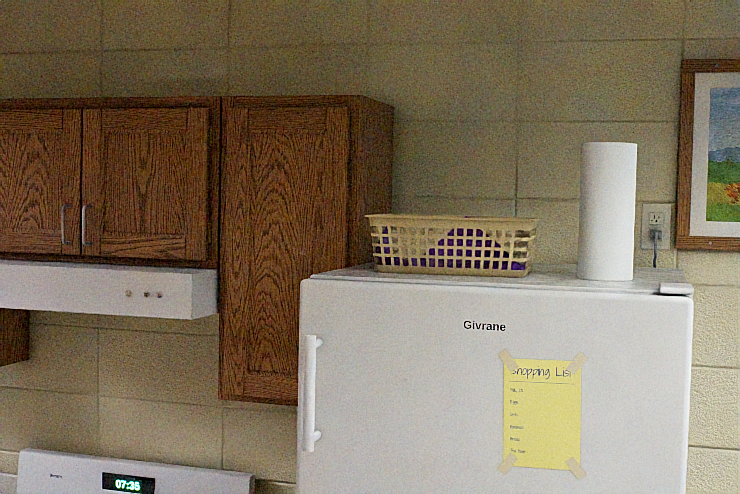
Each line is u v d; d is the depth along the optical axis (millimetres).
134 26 2839
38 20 2929
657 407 1735
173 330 2844
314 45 2687
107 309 2402
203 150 2436
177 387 2848
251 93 2745
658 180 2447
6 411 3018
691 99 2398
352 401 1896
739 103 2370
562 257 2522
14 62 2958
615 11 2459
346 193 2337
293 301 2395
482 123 2566
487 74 2557
